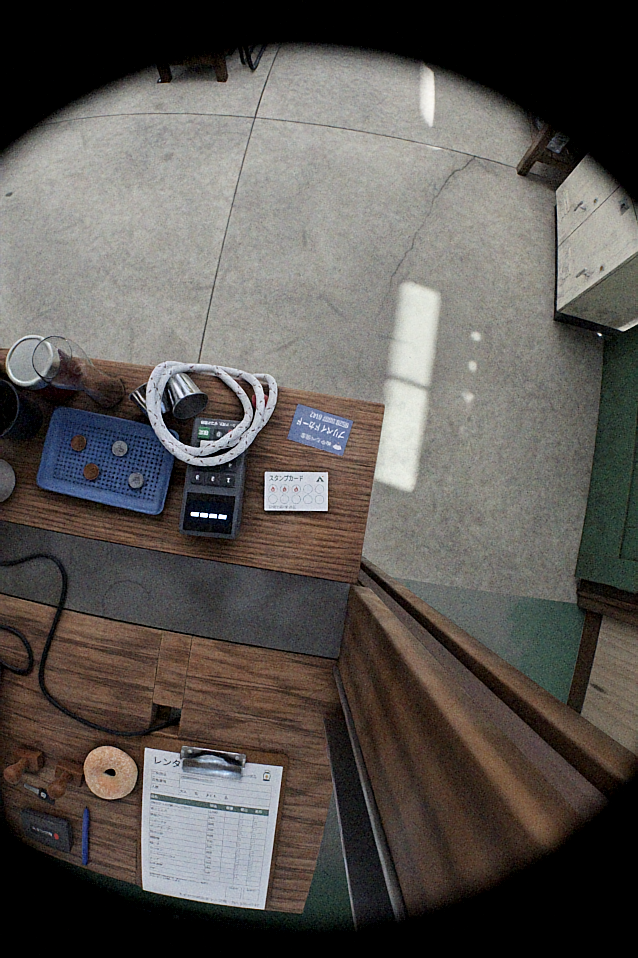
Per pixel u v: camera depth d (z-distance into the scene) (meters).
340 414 0.565
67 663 0.552
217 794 0.544
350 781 0.414
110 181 1.506
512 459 1.472
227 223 1.503
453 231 1.504
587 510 1.445
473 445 1.473
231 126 1.518
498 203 1.511
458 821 0.163
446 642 0.372
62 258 1.493
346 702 0.448
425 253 1.500
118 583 0.555
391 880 0.205
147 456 0.558
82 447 0.554
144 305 1.486
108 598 0.554
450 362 1.484
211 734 0.550
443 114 1.528
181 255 1.494
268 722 0.551
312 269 1.494
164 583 0.556
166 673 0.553
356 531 0.559
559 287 1.401
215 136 1.516
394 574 1.454
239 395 0.554
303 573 0.557
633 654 1.173
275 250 1.497
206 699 0.552
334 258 1.496
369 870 0.289
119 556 0.557
